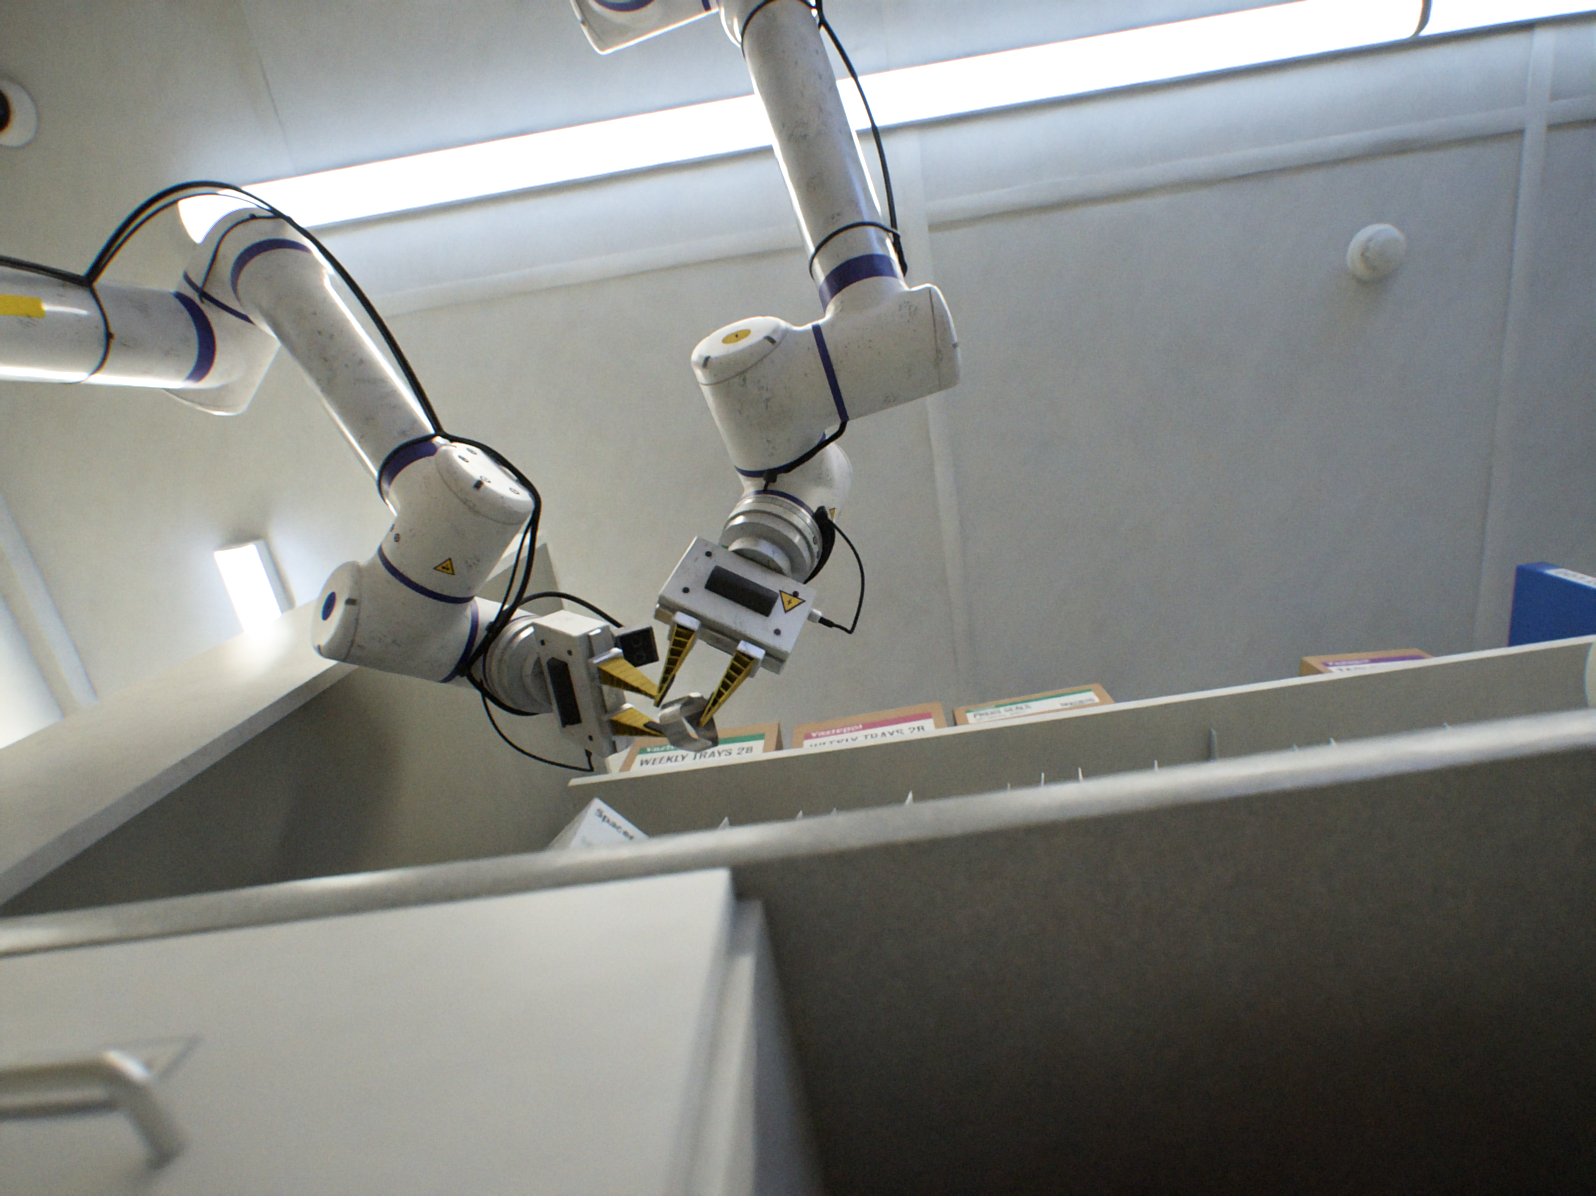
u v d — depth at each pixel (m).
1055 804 0.363
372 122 1.518
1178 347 1.651
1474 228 1.582
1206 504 1.753
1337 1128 0.410
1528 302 1.625
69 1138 0.262
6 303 0.755
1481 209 1.572
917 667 1.869
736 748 1.391
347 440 0.832
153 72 1.490
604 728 0.759
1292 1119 0.408
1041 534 1.772
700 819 1.282
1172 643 1.853
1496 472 1.728
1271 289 1.617
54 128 1.518
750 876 0.360
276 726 0.730
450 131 1.524
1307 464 1.726
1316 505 1.754
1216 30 1.419
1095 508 1.755
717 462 1.721
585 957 0.312
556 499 1.744
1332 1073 0.398
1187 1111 0.406
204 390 1.029
